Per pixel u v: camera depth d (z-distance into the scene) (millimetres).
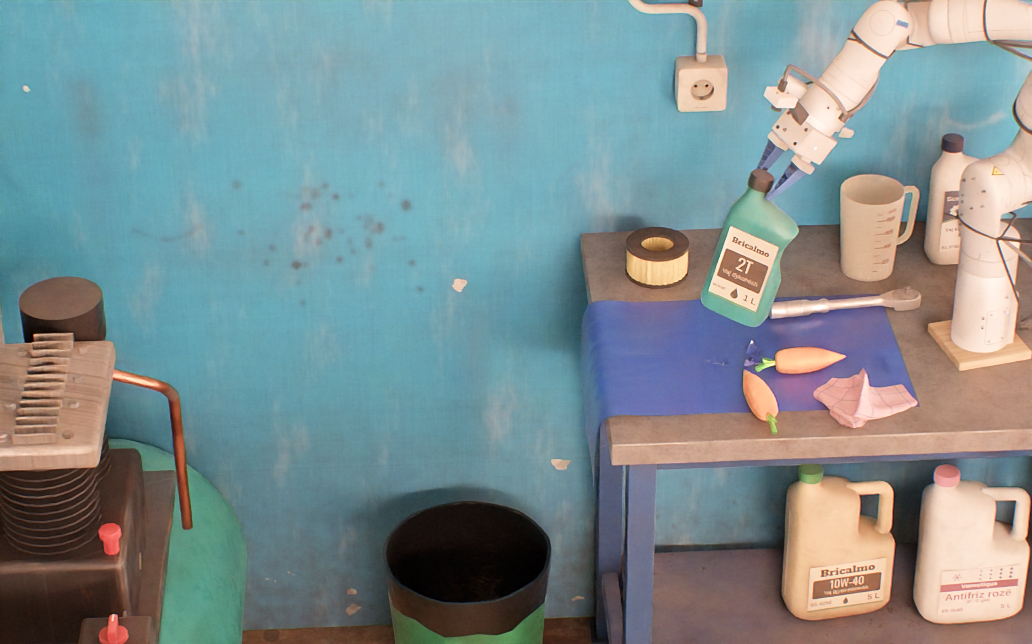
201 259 4265
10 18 3997
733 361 3917
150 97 4088
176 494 4056
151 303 4310
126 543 3577
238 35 4033
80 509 3513
